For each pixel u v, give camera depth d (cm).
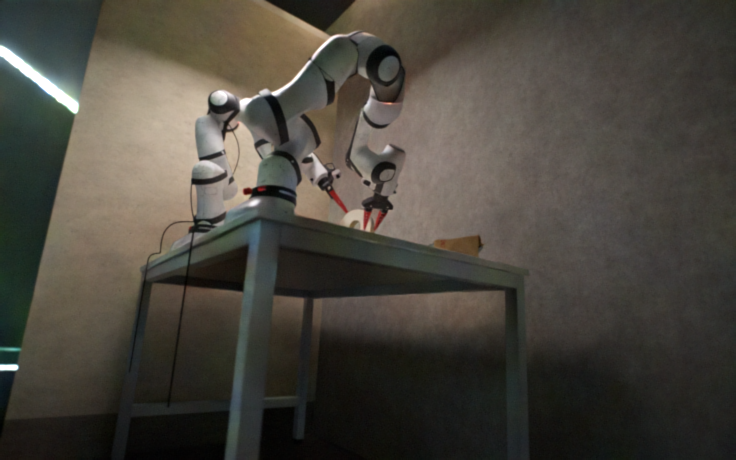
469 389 148.1
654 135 113.5
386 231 203.2
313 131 120.4
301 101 108.6
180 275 181.3
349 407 202.0
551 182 136.5
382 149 218.2
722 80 102.9
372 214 215.1
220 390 197.6
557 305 127.5
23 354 155.1
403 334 180.7
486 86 167.0
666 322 103.8
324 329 232.6
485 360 144.9
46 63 581.6
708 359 95.8
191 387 189.9
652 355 104.9
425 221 182.2
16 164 593.6
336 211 244.8
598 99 128.3
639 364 106.9
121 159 185.7
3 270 568.0
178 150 201.9
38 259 593.7
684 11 112.7
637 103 118.6
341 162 250.3
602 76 128.5
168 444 180.6
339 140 257.1
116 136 185.7
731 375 92.0
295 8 330.7
